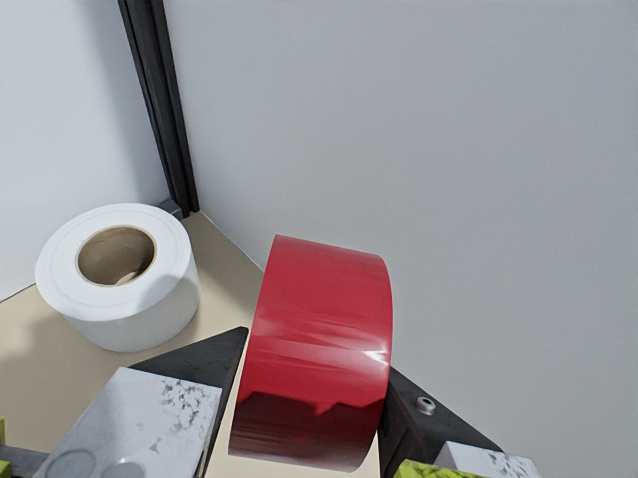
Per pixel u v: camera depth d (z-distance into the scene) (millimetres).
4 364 391
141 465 57
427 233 252
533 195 185
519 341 248
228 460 375
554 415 265
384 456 111
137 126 413
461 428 104
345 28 207
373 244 302
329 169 287
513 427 308
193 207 544
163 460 59
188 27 313
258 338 115
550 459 297
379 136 233
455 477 61
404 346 359
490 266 229
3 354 396
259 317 117
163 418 66
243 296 488
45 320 425
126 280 472
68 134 360
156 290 362
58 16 292
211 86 340
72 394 386
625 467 245
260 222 433
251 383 113
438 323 300
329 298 125
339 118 249
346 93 233
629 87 137
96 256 405
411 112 207
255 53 272
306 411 116
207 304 473
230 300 482
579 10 134
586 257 184
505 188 193
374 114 226
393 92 208
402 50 191
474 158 196
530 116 166
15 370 389
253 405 114
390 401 118
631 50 131
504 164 186
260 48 265
